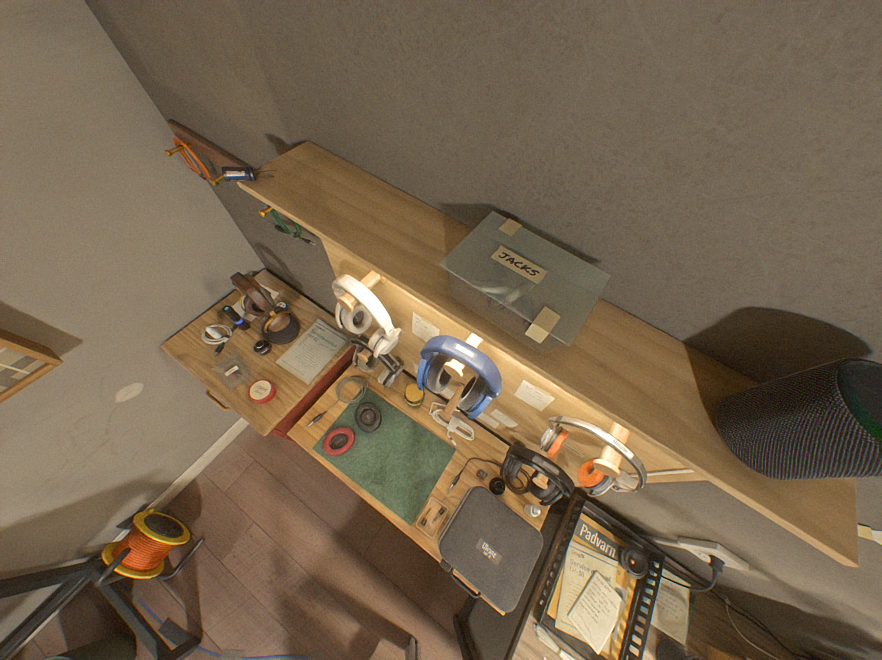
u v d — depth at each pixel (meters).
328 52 0.344
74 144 0.639
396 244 0.385
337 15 0.307
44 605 1.195
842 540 0.263
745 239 0.247
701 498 0.577
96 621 1.255
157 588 1.320
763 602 0.769
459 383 0.784
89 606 1.275
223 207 0.959
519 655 0.774
